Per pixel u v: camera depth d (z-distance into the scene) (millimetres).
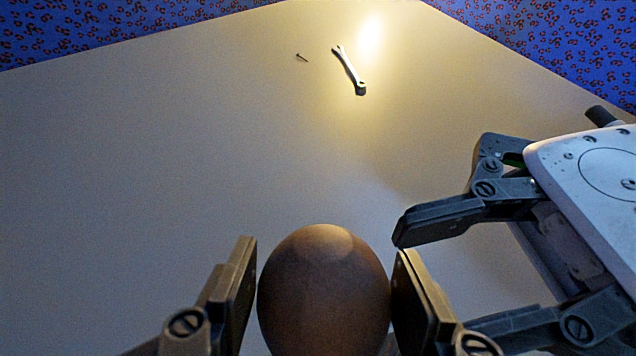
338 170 507
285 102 599
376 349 110
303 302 101
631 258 113
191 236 412
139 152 491
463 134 591
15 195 425
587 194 129
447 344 86
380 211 465
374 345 107
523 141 166
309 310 100
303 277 104
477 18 849
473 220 143
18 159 461
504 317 110
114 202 432
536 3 730
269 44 722
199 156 497
